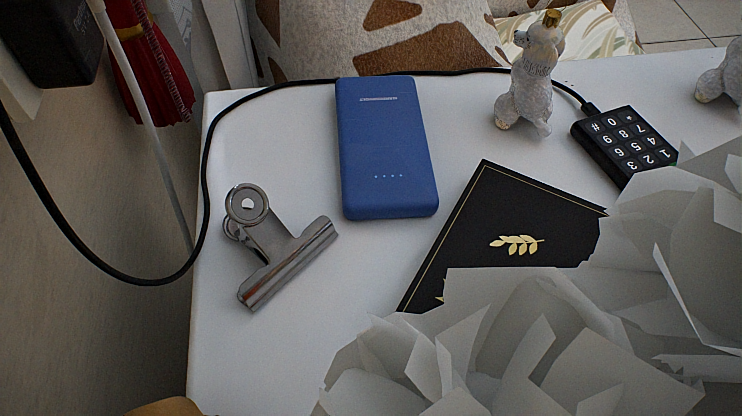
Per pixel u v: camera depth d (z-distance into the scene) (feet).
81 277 1.213
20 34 0.768
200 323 1.006
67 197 1.189
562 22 3.662
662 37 6.355
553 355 0.329
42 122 1.116
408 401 0.351
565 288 0.340
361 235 1.136
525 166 1.268
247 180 1.224
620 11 3.995
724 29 6.477
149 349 1.606
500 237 1.066
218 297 1.040
